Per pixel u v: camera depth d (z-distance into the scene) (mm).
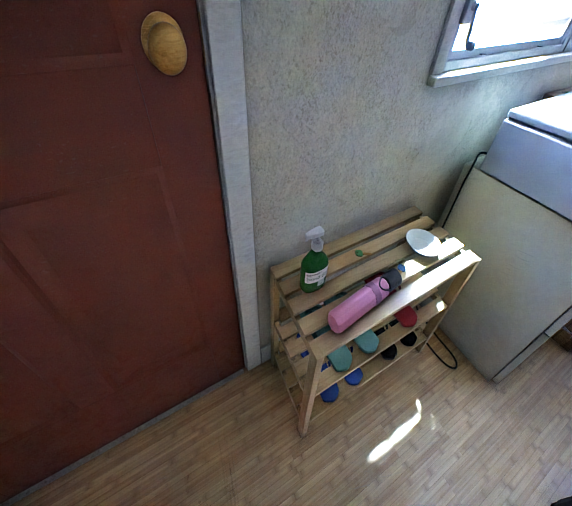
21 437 659
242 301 770
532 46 842
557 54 898
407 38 581
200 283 673
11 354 532
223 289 728
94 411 737
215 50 405
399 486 805
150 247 552
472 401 972
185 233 572
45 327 531
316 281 663
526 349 868
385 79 612
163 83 409
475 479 820
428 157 869
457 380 1021
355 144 676
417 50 612
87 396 693
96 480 800
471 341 1044
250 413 930
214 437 880
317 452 858
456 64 706
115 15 347
